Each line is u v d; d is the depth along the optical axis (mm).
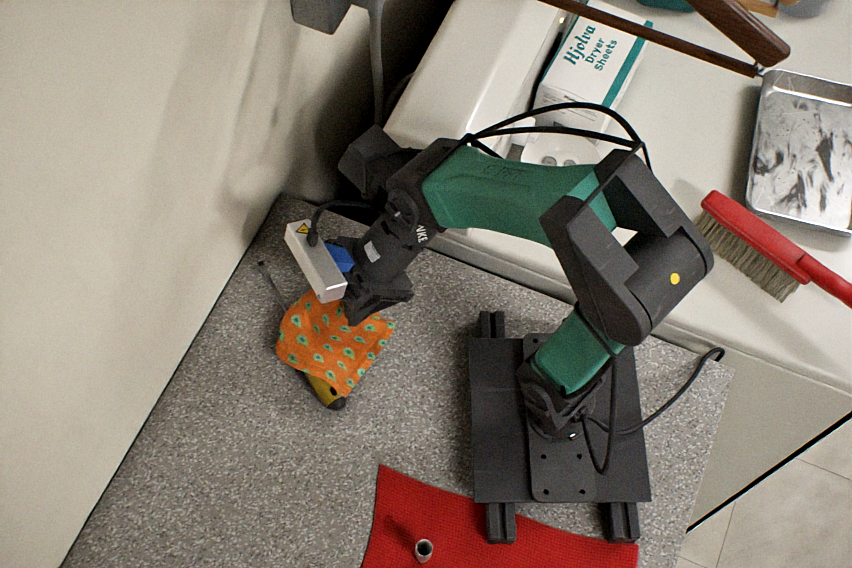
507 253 1206
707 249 719
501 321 1132
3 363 767
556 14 1190
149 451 1084
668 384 1136
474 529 1053
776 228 1230
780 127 1298
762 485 2011
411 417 1110
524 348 1100
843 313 1178
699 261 717
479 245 1215
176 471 1074
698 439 1107
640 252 711
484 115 1094
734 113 1309
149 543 1039
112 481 1068
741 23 792
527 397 981
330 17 1028
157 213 927
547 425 1024
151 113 839
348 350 1126
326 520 1055
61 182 746
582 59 1230
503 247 1207
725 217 1166
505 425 1069
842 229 1197
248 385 1122
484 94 1099
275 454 1086
